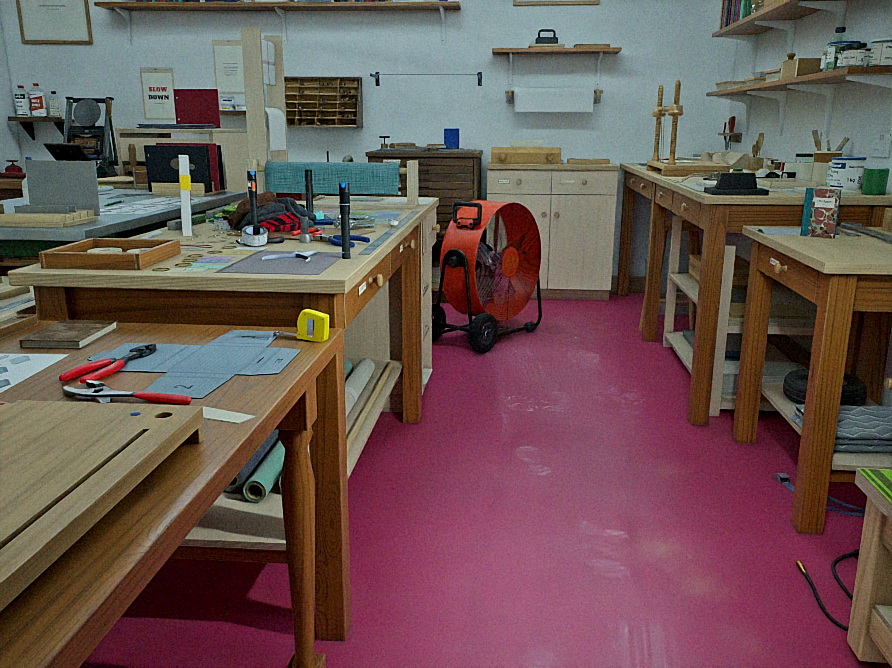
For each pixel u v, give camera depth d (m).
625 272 5.473
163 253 1.766
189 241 2.066
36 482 0.787
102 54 5.554
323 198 3.289
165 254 1.777
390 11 5.308
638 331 4.572
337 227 2.316
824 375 2.196
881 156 3.045
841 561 2.176
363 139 5.537
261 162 2.988
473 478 2.660
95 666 1.745
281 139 3.238
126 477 0.808
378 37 5.357
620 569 2.123
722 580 2.077
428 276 3.438
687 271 5.566
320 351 1.398
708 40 5.178
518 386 3.598
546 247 5.275
